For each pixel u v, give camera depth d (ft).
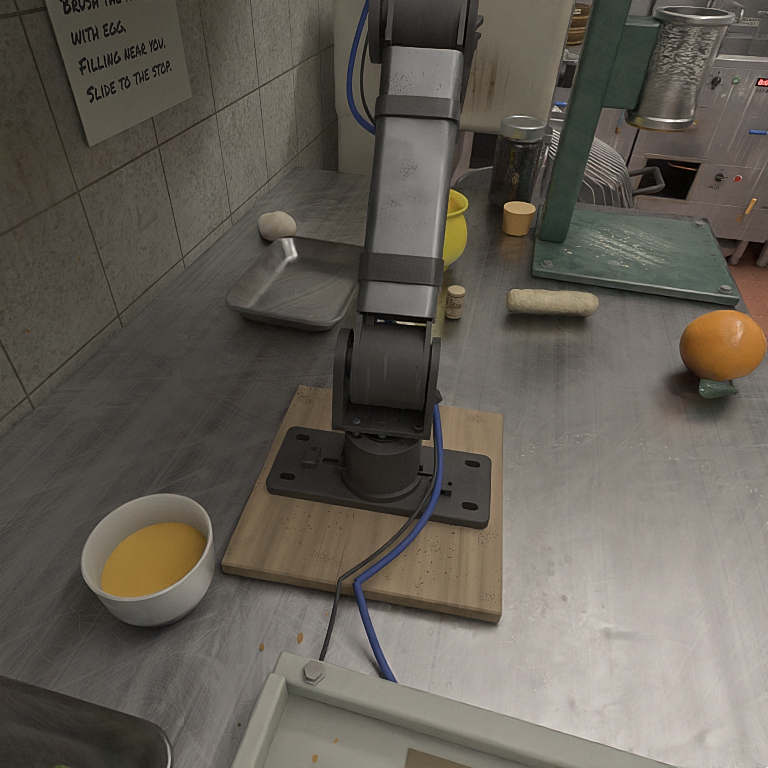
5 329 1.730
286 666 1.147
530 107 3.498
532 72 3.381
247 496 1.628
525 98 3.475
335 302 2.424
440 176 1.365
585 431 1.879
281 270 2.615
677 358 2.204
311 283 2.538
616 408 1.971
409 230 1.366
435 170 1.365
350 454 1.483
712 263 2.714
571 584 1.451
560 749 1.052
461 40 1.310
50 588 1.399
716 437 1.878
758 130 7.614
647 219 3.080
